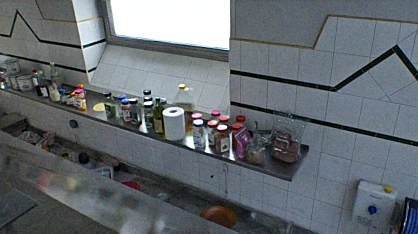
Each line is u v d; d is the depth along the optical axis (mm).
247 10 2088
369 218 2118
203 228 715
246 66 2250
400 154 1946
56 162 964
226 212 2739
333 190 2292
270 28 2058
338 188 2264
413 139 1871
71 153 3613
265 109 2312
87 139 3673
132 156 3356
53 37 3240
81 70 3217
